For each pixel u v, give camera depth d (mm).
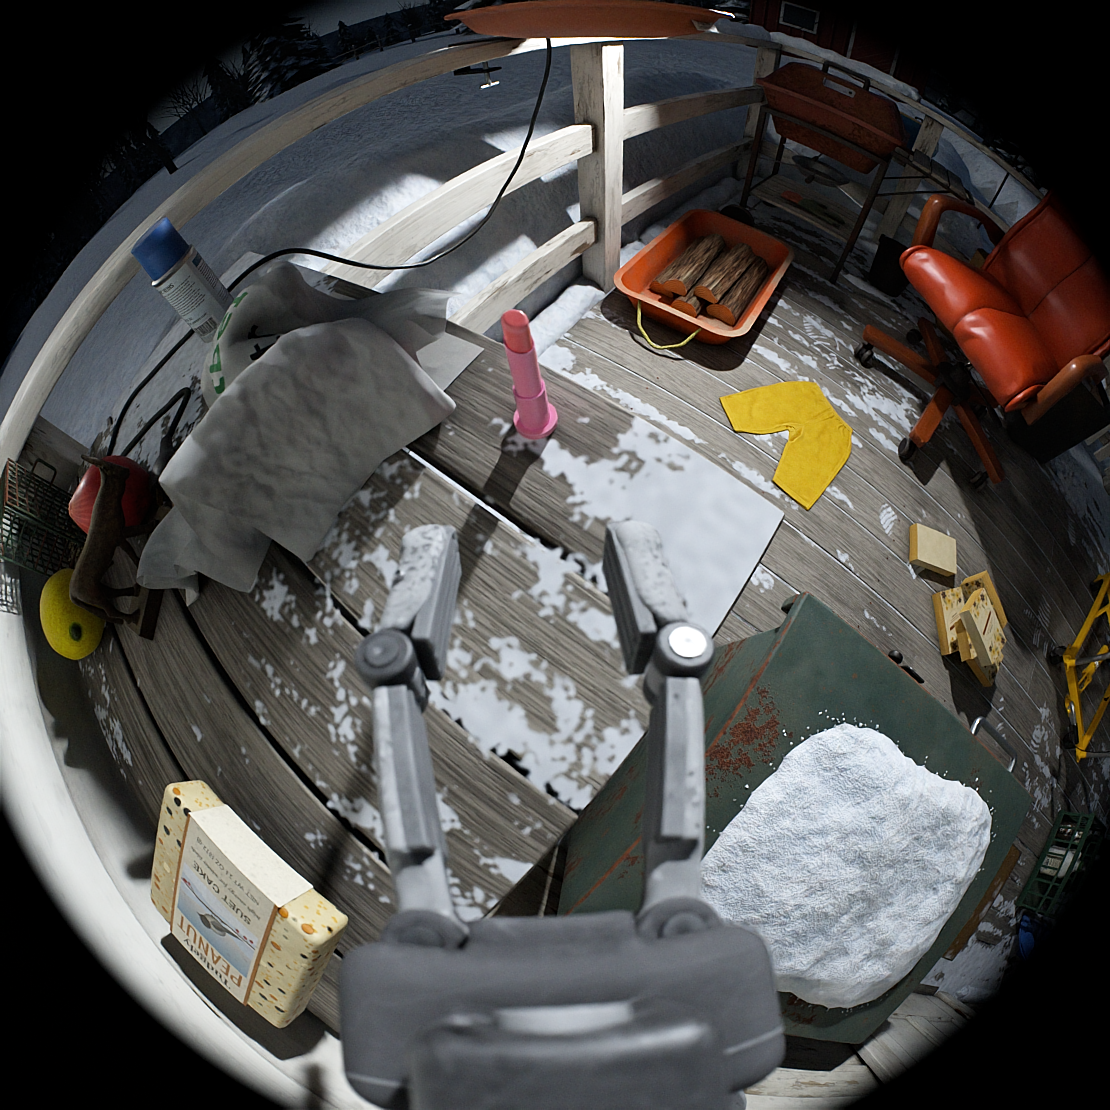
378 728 65
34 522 166
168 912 104
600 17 190
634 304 1179
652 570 96
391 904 168
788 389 1115
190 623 219
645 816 65
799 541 998
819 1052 263
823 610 385
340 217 706
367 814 183
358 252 537
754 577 981
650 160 1139
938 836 278
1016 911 520
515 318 159
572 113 936
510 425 236
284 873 137
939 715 340
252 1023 99
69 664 212
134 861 142
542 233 1034
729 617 962
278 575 221
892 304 1237
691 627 83
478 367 249
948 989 476
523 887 572
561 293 1212
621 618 95
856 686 361
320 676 204
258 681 204
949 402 941
